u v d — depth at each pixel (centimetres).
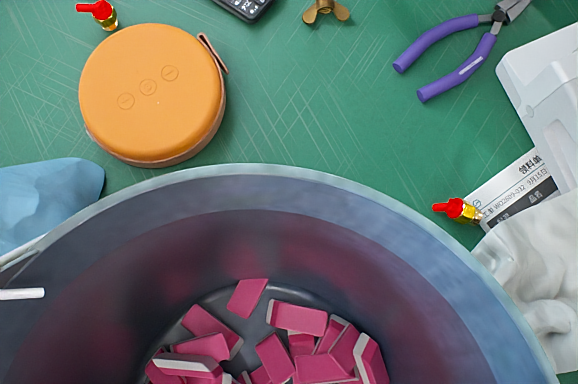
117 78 52.4
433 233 30.2
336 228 34.5
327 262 41.7
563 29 54.3
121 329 43.8
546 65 53.1
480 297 30.5
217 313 52.1
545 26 57.8
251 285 51.2
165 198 31.7
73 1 58.5
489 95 56.5
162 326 51.2
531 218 53.7
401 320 41.2
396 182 54.9
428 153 55.4
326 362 47.7
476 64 55.8
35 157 55.5
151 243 35.7
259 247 41.7
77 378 40.5
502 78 55.5
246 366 51.2
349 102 56.4
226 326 51.1
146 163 52.2
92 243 32.1
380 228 32.3
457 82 55.6
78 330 37.8
